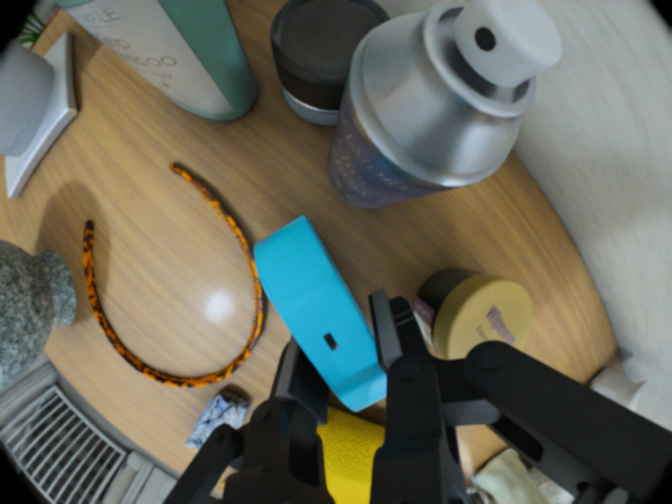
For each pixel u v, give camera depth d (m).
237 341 0.151
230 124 0.135
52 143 0.112
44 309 0.092
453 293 0.121
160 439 0.152
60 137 0.113
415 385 0.050
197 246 0.141
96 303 0.131
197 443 0.143
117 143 0.125
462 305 0.110
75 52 0.101
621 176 0.094
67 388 0.873
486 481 0.178
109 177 0.127
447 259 0.161
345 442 0.134
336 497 0.164
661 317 0.115
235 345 0.151
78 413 0.841
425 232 0.157
